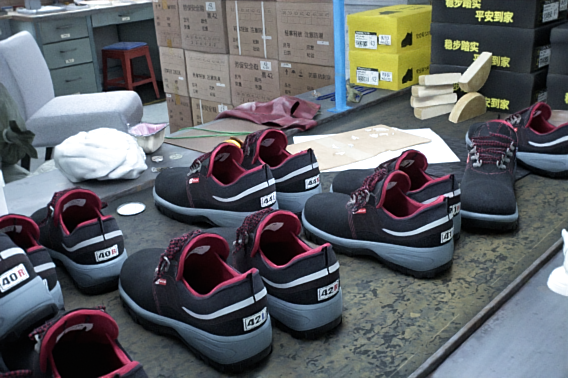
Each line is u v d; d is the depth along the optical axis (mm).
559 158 1314
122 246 996
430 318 885
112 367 754
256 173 1101
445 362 793
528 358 793
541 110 1380
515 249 1059
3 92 2810
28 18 4682
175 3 3964
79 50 4992
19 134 2746
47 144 3516
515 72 1764
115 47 5248
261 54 3597
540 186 1307
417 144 1578
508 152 1182
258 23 3538
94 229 955
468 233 1123
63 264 1042
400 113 1880
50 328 643
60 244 1028
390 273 1006
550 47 1773
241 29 3644
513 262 1019
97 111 3483
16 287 711
